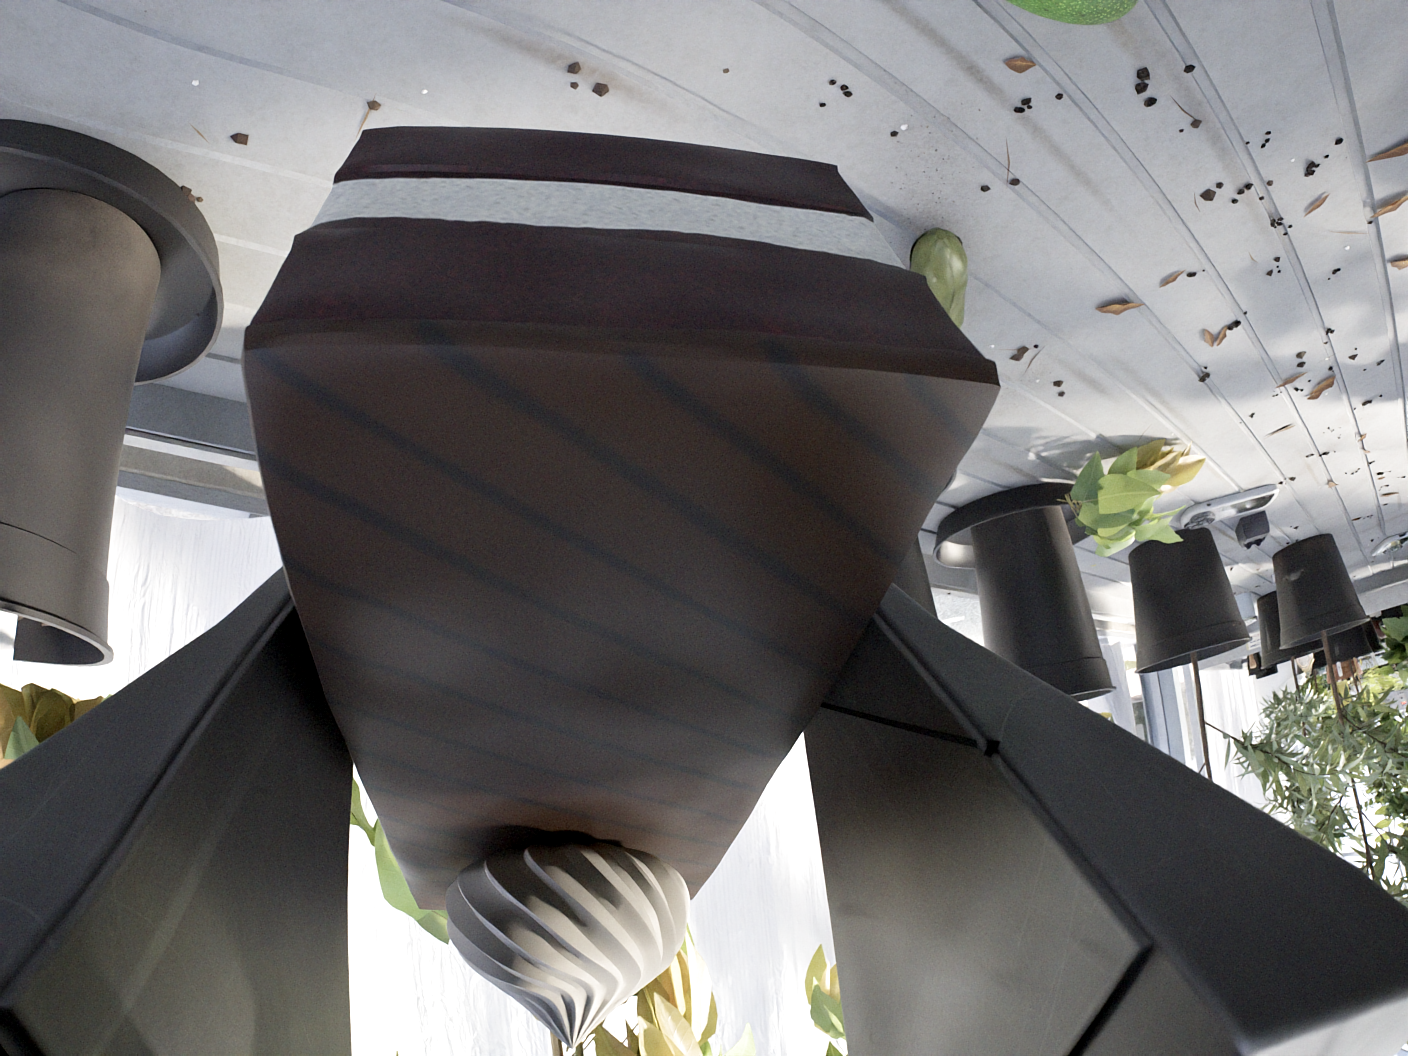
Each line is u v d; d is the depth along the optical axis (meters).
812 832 1.783
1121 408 0.652
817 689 0.079
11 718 0.204
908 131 0.353
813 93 0.329
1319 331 0.528
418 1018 1.092
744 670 0.074
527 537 0.056
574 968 0.090
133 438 0.463
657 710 0.077
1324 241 0.410
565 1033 0.091
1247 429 0.718
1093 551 1.099
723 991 1.448
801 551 0.062
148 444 0.475
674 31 0.291
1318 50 0.273
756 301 0.052
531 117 0.330
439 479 0.050
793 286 0.056
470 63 0.293
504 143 0.067
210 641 0.059
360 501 0.050
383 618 0.060
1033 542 0.825
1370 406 0.665
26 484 0.244
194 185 0.320
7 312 0.253
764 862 1.576
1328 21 0.262
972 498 0.837
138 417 0.463
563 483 0.052
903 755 0.068
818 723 0.089
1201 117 0.323
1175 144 0.345
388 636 0.062
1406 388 0.626
